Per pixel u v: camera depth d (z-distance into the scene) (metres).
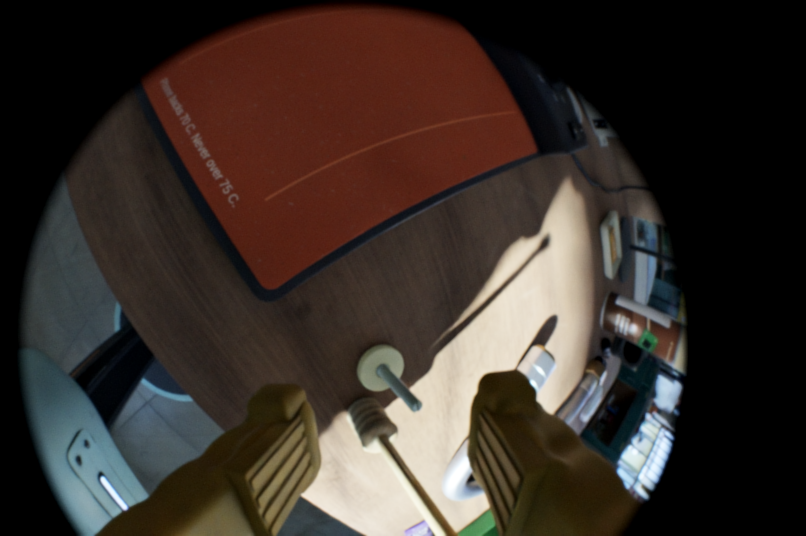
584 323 0.222
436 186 0.106
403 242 0.122
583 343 0.237
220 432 0.935
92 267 0.557
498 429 0.051
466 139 0.101
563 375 0.237
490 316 0.158
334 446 0.152
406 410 0.161
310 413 0.076
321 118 0.080
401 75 0.079
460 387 0.171
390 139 0.092
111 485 0.081
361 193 0.098
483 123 0.099
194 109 0.061
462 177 0.108
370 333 0.133
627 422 1.239
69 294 0.535
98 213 0.067
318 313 0.121
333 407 0.142
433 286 0.136
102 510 0.064
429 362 0.153
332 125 0.083
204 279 0.099
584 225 0.171
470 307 0.149
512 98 0.095
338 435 0.150
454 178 0.107
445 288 0.139
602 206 0.178
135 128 0.058
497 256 0.144
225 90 0.062
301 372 0.129
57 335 0.544
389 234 0.118
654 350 0.157
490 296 0.152
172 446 0.882
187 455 0.919
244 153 0.077
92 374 0.269
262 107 0.071
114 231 0.074
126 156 0.063
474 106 0.094
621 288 0.262
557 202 0.148
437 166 0.102
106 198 0.066
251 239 0.091
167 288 0.094
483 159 0.107
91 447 0.076
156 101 0.051
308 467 0.073
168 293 0.095
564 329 0.204
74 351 0.602
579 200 0.158
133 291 0.088
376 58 0.072
